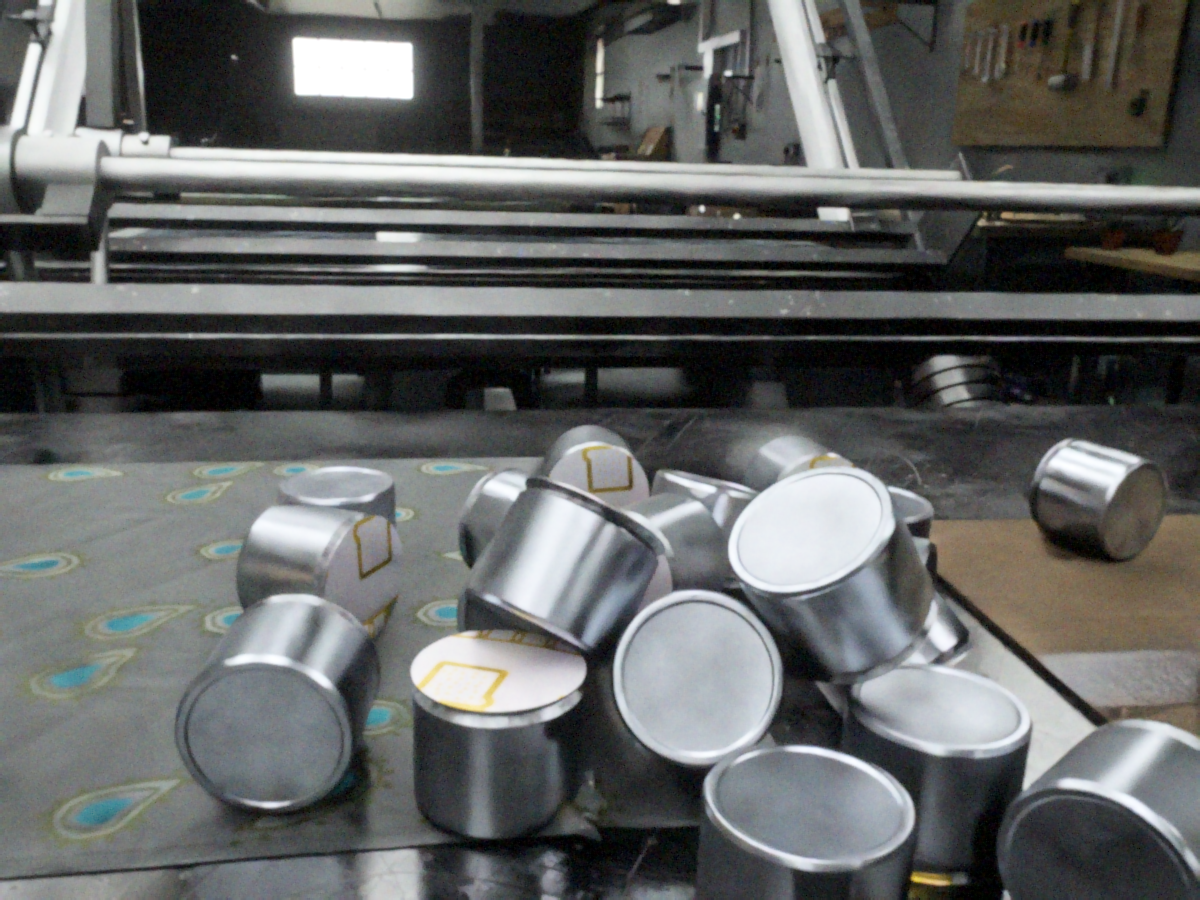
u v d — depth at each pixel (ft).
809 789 1.017
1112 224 10.495
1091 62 12.562
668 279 6.568
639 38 40.076
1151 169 11.849
